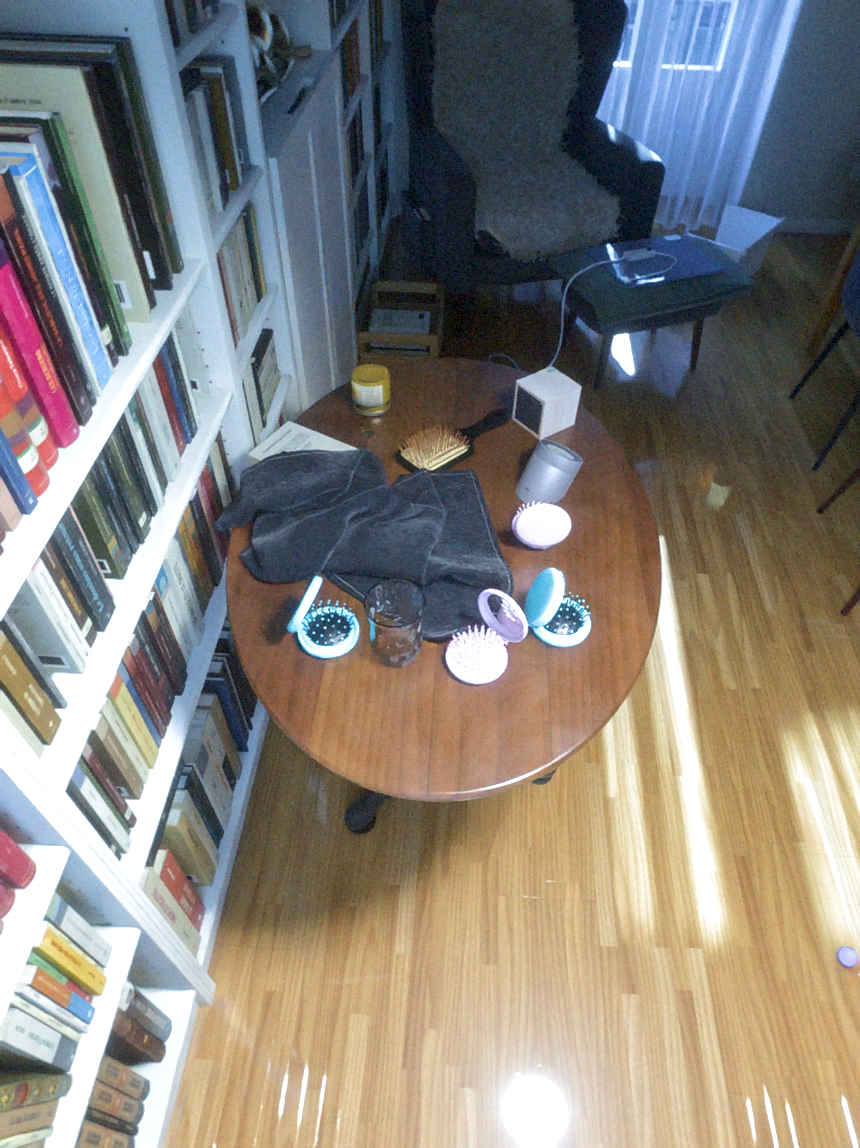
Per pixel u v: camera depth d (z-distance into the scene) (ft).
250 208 4.621
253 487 3.751
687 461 8.168
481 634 3.248
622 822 5.346
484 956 4.725
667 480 7.942
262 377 5.155
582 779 5.568
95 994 3.175
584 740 2.998
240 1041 4.387
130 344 3.135
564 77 9.650
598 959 4.726
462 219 8.511
